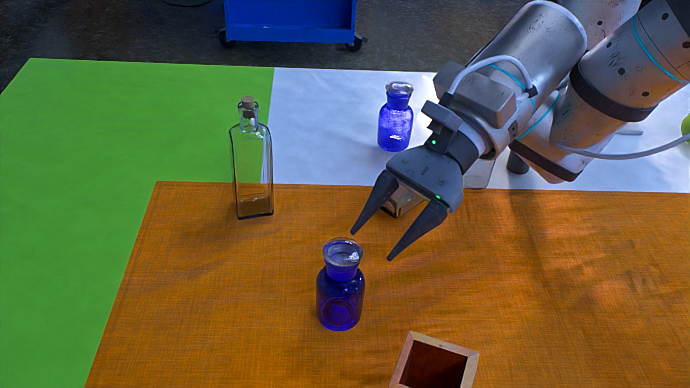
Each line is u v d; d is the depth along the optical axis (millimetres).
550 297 810
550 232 910
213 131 1074
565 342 754
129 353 710
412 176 742
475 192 976
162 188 944
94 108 1111
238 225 888
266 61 3062
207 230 876
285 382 690
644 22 725
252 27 2885
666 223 940
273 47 3185
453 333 756
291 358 715
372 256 852
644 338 766
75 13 3370
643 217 948
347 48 3181
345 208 929
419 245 874
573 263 862
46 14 3338
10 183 937
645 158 1075
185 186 951
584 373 721
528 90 737
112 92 1157
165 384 681
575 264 861
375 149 1056
